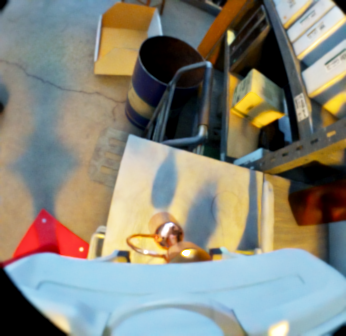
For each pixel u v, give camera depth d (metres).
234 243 0.334
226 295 0.077
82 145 1.090
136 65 0.929
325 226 0.476
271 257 0.113
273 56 0.725
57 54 1.207
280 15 0.556
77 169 1.023
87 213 0.957
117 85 1.363
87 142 1.112
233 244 0.332
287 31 0.512
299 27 0.463
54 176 0.939
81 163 1.048
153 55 1.139
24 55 1.059
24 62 1.046
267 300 0.066
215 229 0.329
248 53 0.734
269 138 0.693
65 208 0.906
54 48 1.209
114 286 0.077
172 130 1.435
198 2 2.292
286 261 0.103
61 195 0.922
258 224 0.375
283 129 1.091
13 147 0.855
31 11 1.191
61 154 1.005
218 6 2.399
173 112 1.155
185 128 1.422
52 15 1.293
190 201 0.330
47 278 0.067
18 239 0.690
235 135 0.690
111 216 0.262
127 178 0.297
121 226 0.263
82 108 1.173
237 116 0.734
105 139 1.172
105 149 1.148
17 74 0.994
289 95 0.847
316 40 0.400
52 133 1.018
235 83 0.811
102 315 0.051
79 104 1.172
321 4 0.388
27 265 0.068
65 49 1.255
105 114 1.238
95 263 0.099
